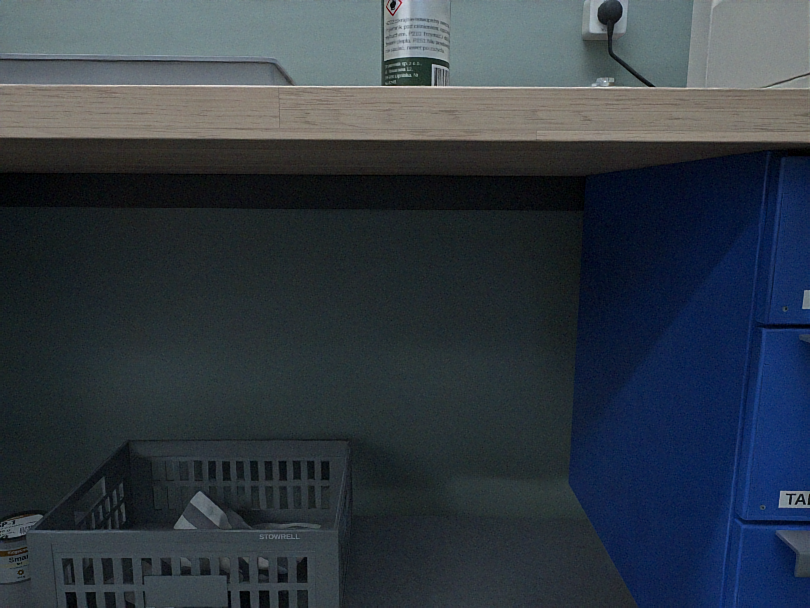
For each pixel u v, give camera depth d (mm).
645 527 746
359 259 1157
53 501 1249
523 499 1234
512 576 958
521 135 448
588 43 1086
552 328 1174
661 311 704
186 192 1056
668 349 684
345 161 689
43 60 481
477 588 928
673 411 670
